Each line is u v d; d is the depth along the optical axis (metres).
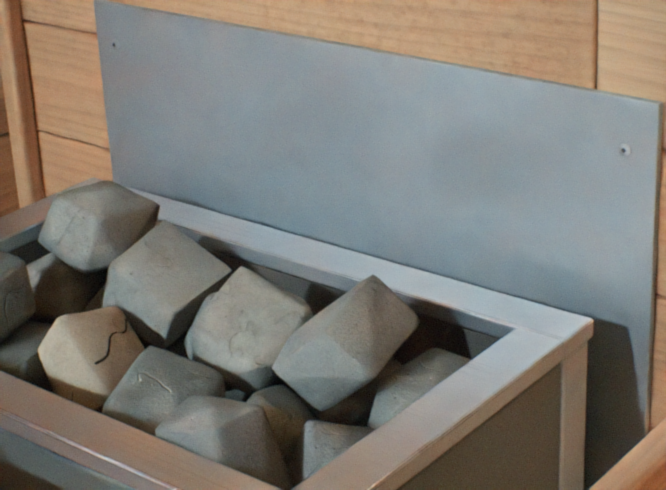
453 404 0.768
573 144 0.858
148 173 1.103
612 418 0.908
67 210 0.959
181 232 0.942
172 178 1.088
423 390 0.814
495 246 0.920
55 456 0.768
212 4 1.010
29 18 1.138
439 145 0.921
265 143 1.015
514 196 0.898
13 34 1.136
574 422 0.861
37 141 1.180
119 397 0.807
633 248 0.856
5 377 0.815
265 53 0.987
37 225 1.014
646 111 0.820
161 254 0.925
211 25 1.009
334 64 0.952
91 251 0.951
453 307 0.870
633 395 0.892
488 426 0.781
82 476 0.758
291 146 1.001
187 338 0.929
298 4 0.962
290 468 0.782
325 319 0.811
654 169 0.830
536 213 0.892
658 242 0.852
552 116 0.861
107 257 0.957
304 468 0.771
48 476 0.778
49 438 0.761
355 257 0.939
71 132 1.153
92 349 0.866
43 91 1.158
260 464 0.747
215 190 1.063
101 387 0.860
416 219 0.953
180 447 0.742
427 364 0.835
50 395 0.795
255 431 0.747
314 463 0.763
